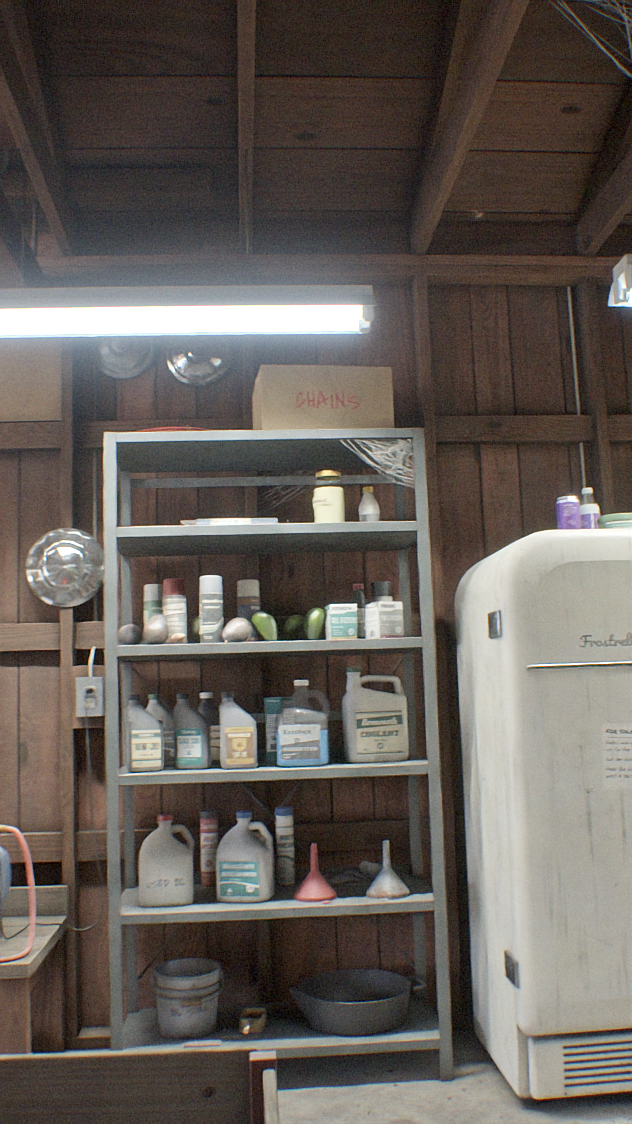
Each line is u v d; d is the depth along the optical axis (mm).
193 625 2953
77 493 3220
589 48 2815
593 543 2482
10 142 3012
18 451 3221
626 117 2931
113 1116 1235
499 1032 2549
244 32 2142
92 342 3276
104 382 3275
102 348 3257
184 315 2500
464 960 3108
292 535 2791
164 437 2767
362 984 2934
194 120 2983
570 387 3385
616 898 2364
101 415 3260
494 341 3389
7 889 2691
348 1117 2383
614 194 3051
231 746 2717
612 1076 2350
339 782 3157
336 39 2757
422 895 2714
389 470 3304
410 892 2760
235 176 3190
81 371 3275
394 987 2877
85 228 3322
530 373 3380
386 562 3262
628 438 3326
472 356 3391
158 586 2939
